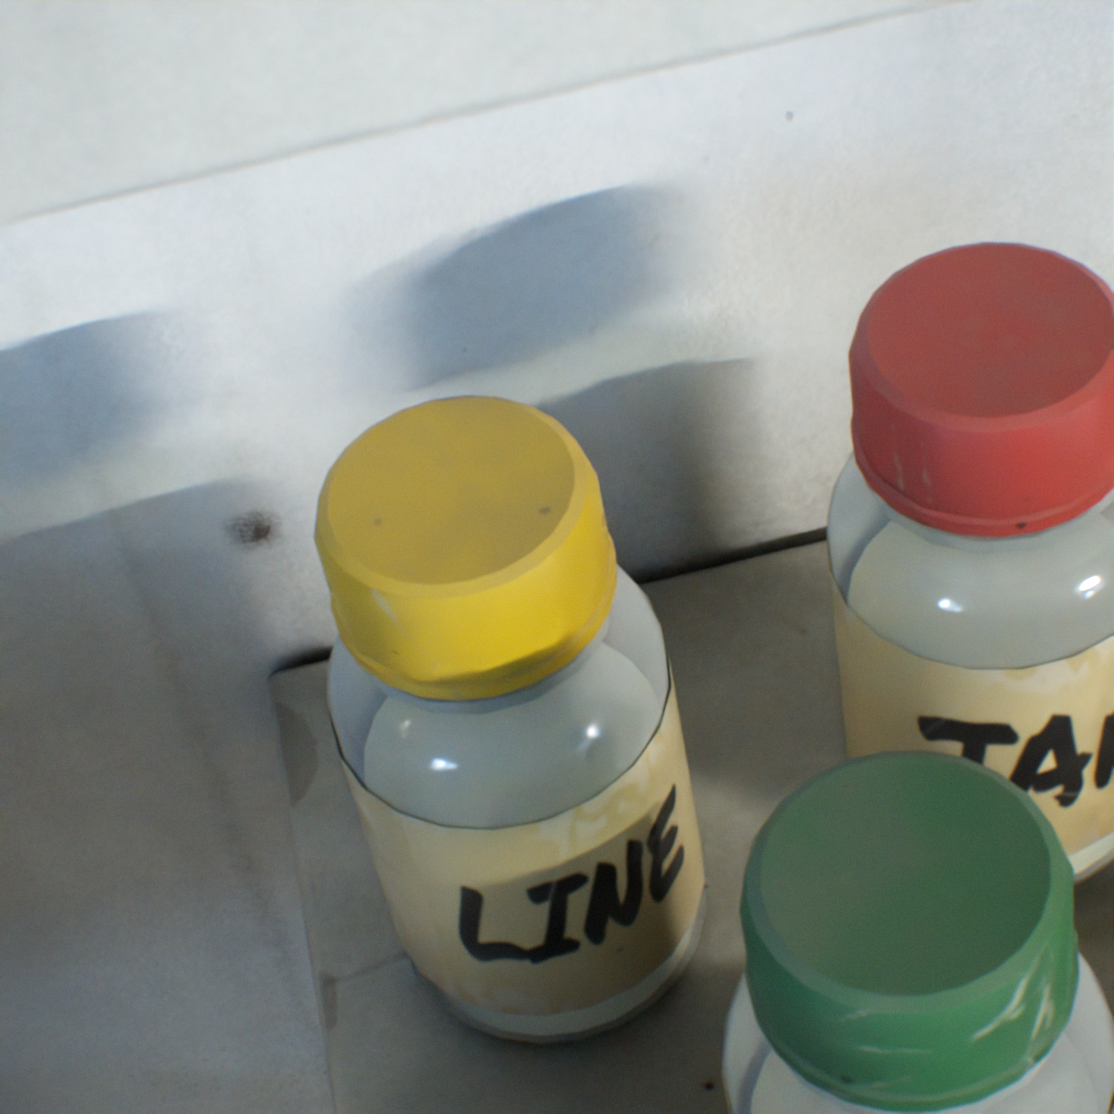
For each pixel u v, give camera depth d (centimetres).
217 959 47.4
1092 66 36.6
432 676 31.2
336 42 14.4
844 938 26.6
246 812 44.6
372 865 39.0
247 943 47.2
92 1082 49.4
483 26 14.6
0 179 14.7
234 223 35.7
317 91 14.7
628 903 34.5
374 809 33.4
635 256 37.5
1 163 14.6
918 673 33.6
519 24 14.6
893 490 32.2
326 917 38.5
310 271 36.6
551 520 30.6
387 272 36.8
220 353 37.3
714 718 39.9
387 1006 37.4
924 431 31.0
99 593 40.2
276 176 35.3
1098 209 38.6
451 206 36.2
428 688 31.3
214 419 38.2
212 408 38.0
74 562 39.7
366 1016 37.4
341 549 30.8
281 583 40.9
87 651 41.1
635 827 33.6
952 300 32.1
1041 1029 27.1
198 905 46.2
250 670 42.1
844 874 27.0
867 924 26.6
